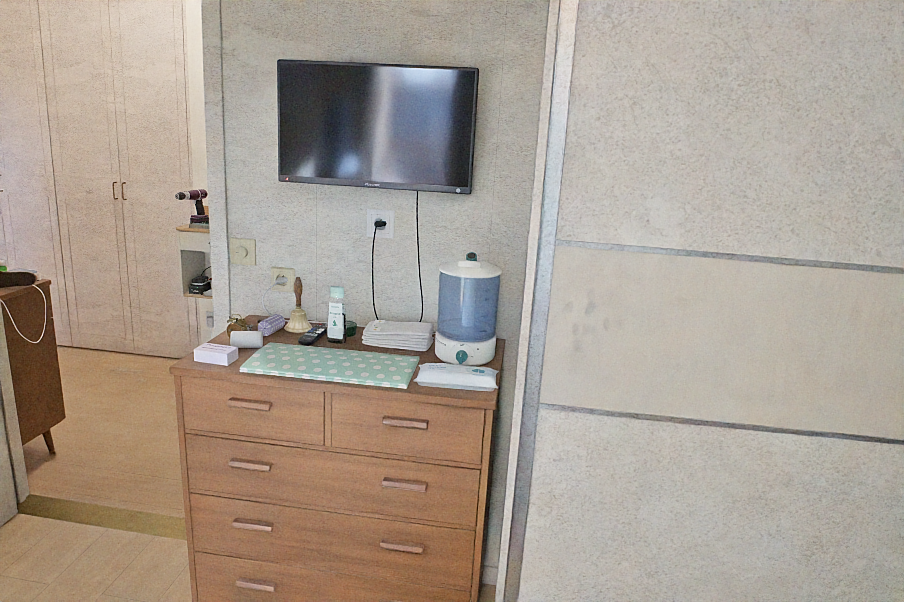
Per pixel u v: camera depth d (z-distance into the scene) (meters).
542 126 1.168
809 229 1.167
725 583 1.385
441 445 1.525
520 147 1.772
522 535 1.422
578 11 1.122
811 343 1.222
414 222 1.869
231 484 1.637
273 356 1.621
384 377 1.539
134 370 3.733
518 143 1.770
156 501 2.497
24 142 3.685
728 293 1.218
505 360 1.944
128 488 2.569
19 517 2.335
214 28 1.785
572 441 1.343
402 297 1.935
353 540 1.632
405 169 1.715
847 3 1.061
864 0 1.056
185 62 3.437
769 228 1.176
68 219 3.778
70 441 2.897
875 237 1.155
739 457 1.303
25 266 3.903
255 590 1.719
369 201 1.870
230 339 1.678
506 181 1.802
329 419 1.549
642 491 1.352
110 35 3.452
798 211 1.161
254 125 1.855
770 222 1.173
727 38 1.101
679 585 1.401
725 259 1.202
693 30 1.105
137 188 3.665
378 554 1.633
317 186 1.879
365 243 1.905
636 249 1.216
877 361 1.213
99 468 2.697
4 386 2.292
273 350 1.662
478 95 1.750
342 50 1.766
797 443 1.278
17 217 3.821
